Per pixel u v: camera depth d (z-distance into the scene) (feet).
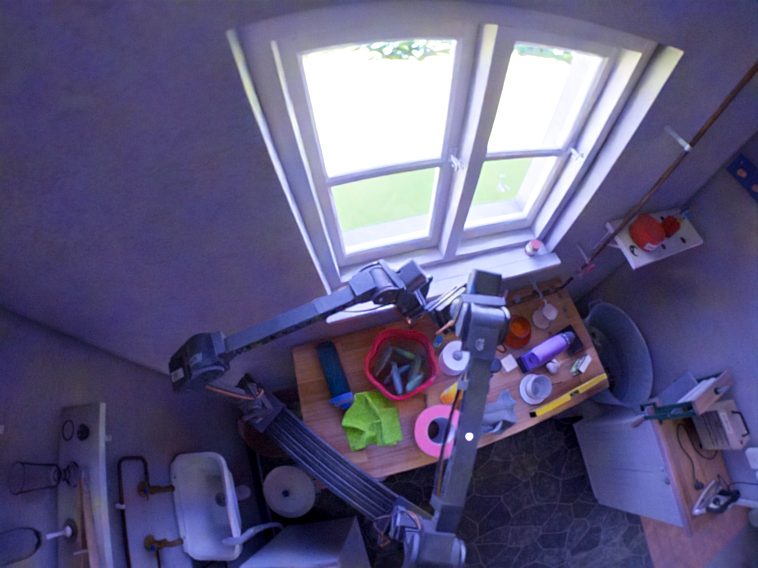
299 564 2.742
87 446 1.513
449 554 1.013
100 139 0.811
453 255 2.979
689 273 2.976
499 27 1.003
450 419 1.383
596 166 2.008
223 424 4.658
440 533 1.086
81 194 0.967
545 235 3.074
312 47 1.096
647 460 3.056
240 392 2.447
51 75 0.519
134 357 2.758
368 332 3.676
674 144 1.661
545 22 0.971
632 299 4.299
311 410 3.239
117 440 2.191
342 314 2.834
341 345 3.608
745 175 1.806
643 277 3.945
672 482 2.444
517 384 3.272
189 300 2.102
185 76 0.774
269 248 1.856
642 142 1.613
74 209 1.010
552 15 0.933
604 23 0.818
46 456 1.330
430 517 2.501
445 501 1.149
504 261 3.053
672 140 1.612
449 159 1.999
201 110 0.924
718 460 2.382
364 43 1.148
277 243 1.836
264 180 1.367
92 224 1.140
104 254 1.354
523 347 3.486
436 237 2.912
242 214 1.522
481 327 1.359
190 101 0.870
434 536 1.072
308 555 3.029
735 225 2.115
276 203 1.532
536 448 5.256
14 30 0.362
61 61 0.504
